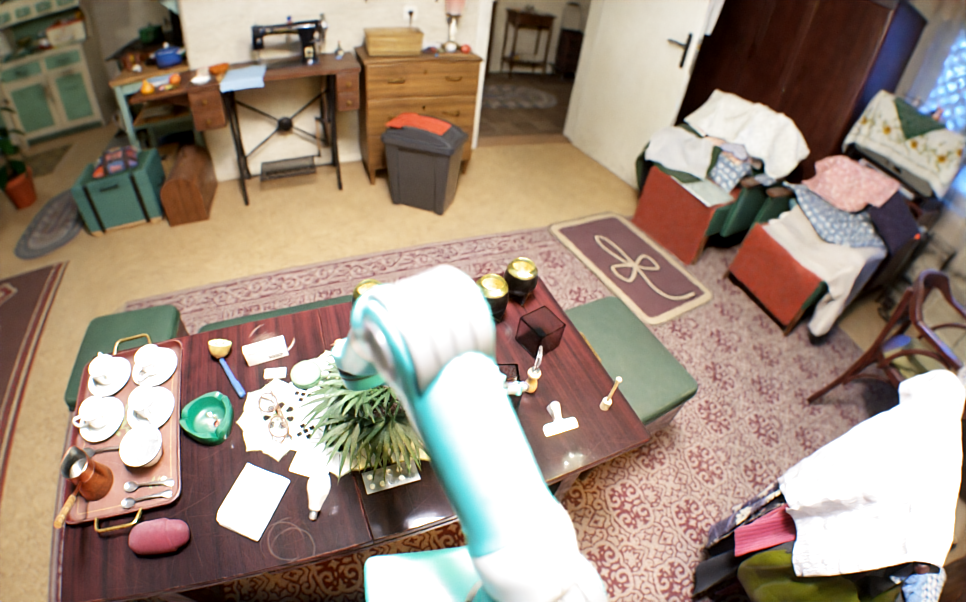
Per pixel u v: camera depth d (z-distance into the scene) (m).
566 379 0.994
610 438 0.893
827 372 1.958
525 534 0.323
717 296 2.280
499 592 0.331
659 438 1.589
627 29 2.628
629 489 1.425
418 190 2.417
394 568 0.524
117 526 0.565
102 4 2.684
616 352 1.311
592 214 2.722
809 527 0.738
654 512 1.368
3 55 2.323
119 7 2.791
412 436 0.732
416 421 0.326
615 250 2.443
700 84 3.291
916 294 1.234
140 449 0.681
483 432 0.317
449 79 2.342
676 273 2.368
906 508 0.558
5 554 0.838
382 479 0.766
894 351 1.426
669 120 2.612
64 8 2.355
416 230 2.358
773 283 2.069
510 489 0.323
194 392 0.825
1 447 1.073
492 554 0.324
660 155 2.391
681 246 2.449
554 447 0.864
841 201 2.049
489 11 2.502
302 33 1.958
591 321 1.397
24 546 0.883
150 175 2.009
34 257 1.808
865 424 0.818
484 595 0.373
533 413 0.917
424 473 0.789
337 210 2.416
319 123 2.604
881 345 1.504
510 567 0.318
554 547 0.328
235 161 2.514
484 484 0.318
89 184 1.805
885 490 0.600
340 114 2.624
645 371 1.270
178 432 0.731
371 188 2.629
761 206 2.348
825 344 2.117
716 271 2.456
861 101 2.182
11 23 2.131
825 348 2.092
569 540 0.343
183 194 2.056
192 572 0.576
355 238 2.245
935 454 0.554
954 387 0.732
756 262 2.140
